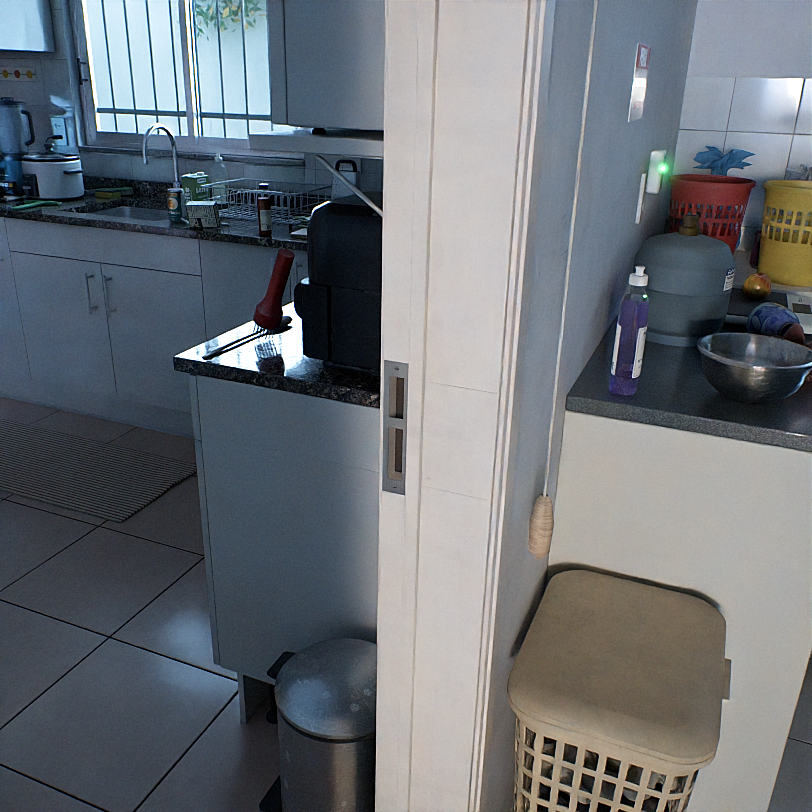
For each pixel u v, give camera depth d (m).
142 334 3.130
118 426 3.405
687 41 2.412
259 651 1.743
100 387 3.324
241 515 1.622
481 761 1.183
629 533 1.448
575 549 1.503
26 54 3.589
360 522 1.506
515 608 1.292
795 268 2.203
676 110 2.460
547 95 0.862
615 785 1.287
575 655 1.253
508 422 0.970
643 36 1.541
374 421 1.413
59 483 2.905
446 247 0.897
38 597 2.281
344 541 1.538
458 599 1.064
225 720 1.862
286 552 1.608
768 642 1.415
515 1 0.780
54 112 3.640
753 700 1.467
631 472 1.405
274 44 1.292
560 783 1.205
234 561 1.676
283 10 1.268
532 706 1.158
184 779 1.703
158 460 3.088
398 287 0.938
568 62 0.985
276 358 1.551
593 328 1.581
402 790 1.221
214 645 1.798
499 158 0.839
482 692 1.116
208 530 1.677
